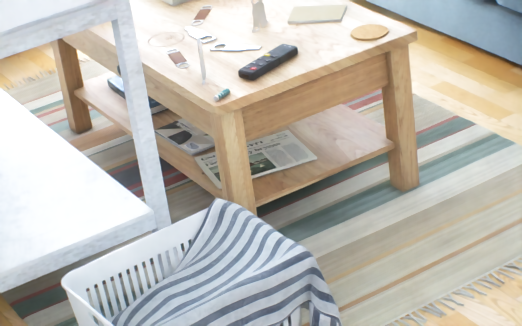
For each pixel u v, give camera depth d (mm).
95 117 4226
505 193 3452
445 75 4176
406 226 3369
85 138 4097
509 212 3363
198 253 3047
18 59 4791
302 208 3526
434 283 3119
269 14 3558
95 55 3778
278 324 2881
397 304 3063
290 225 3454
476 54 4292
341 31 3383
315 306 2877
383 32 3325
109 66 3708
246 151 3191
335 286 3164
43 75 4607
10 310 3265
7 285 3009
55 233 3120
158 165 3123
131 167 3874
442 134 3801
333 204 3524
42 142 3585
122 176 3833
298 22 3470
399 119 3427
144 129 3066
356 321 3023
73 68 4047
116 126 4144
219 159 3211
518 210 3366
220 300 2728
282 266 2803
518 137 3734
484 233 3288
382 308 3055
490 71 4160
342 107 3707
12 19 2767
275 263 2814
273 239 2914
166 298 2879
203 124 3267
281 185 3345
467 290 3081
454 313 3004
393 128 3453
